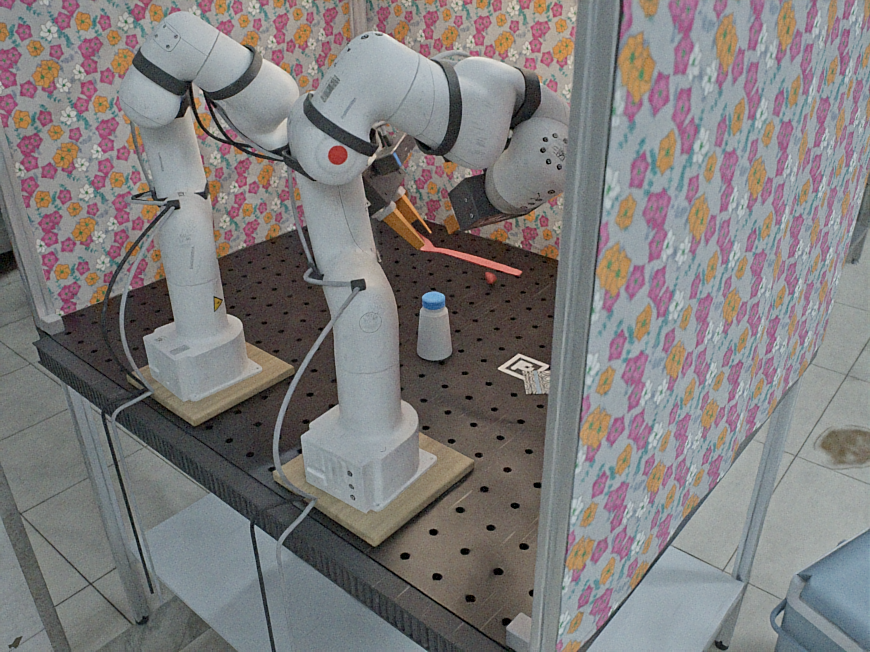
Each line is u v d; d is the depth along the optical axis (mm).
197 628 1777
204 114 1545
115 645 1733
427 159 1808
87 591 1877
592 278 539
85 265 1449
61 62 1297
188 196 1146
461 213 961
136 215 1496
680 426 804
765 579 1899
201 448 1084
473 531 932
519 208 910
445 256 1678
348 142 762
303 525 946
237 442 1091
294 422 1134
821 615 1346
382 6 1720
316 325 1401
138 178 1481
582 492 649
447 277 1582
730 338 849
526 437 1098
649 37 484
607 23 459
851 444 2378
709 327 776
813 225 986
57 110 1319
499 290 1526
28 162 1310
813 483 2219
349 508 948
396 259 1666
